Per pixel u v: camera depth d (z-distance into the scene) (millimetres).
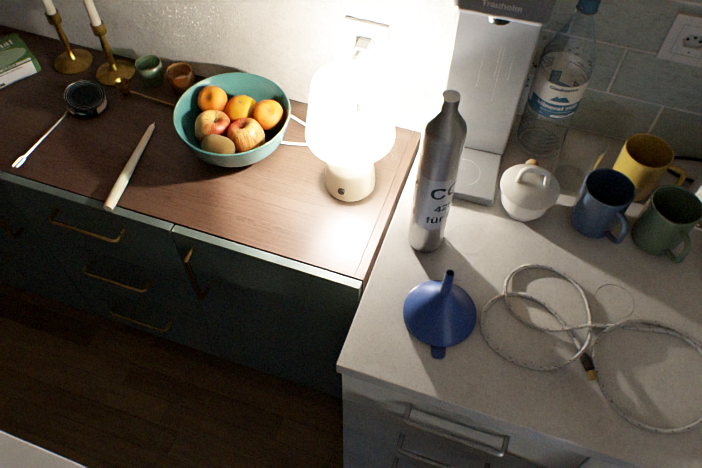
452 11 1104
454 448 1111
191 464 1712
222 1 1263
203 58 1414
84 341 1917
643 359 939
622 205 985
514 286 1009
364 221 1228
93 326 1947
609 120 1172
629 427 880
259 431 1766
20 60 1435
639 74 1075
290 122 1380
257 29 1291
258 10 1250
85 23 1454
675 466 850
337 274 1160
